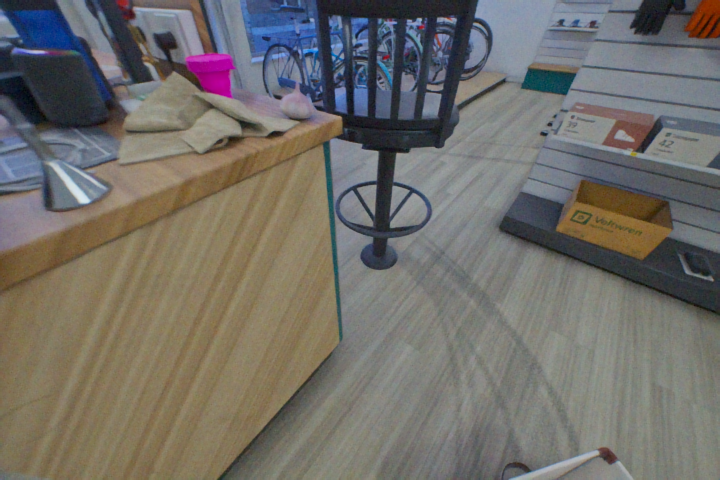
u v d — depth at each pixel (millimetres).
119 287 351
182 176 353
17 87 448
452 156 2477
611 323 1225
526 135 2836
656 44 1166
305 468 854
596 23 3634
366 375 1061
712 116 1169
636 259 1353
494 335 1183
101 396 396
